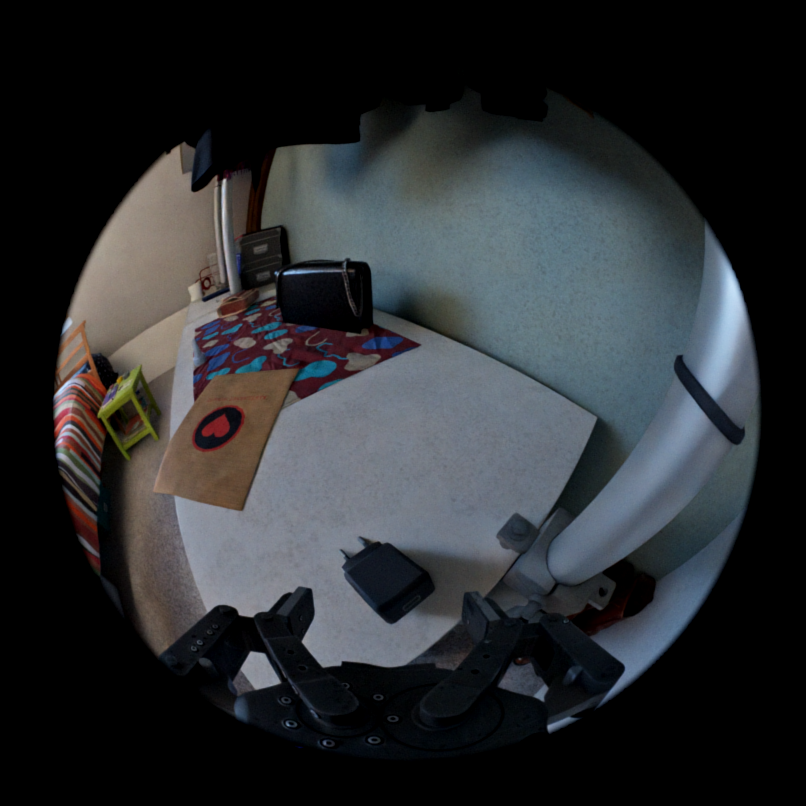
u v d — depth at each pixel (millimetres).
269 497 213
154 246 748
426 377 369
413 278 532
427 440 277
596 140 103
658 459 62
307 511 207
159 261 894
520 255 335
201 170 177
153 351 1362
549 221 265
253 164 259
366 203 505
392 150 357
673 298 170
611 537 85
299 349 436
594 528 98
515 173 247
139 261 716
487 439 279
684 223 85
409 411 313
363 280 438
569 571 113
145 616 243
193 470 222
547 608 126
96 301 515
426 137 290
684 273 134
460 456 261
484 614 85
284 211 839
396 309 623
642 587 294
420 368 387
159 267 937
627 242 189
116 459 765
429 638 127
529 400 334
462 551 183
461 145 265
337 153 456
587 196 193
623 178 124
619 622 288
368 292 456
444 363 400
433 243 445
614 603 307
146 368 1357
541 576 129
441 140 279
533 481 234
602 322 285
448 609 146
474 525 201
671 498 54
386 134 331
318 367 387
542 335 378
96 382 582
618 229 189
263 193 921
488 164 265
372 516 208
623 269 218
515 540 165
